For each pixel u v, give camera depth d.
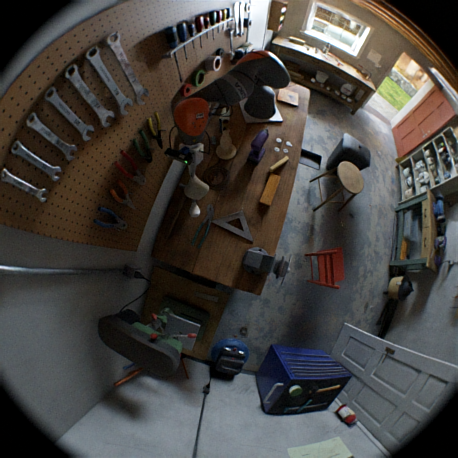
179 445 0.392
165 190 1.036
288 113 1.259
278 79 0.565
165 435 0.455
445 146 0.818
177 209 1.107
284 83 0.585
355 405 0.750
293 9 0.872
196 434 0.558
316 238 2.024
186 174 1.164
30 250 0.233
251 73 0.539
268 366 1.480
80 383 0.365
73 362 0.371
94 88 0.247
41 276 0.279
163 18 0.221
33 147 0.158
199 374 1.451
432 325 0.808
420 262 1.287
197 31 0.399
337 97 2.188
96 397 0.460
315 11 0.778
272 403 0.957
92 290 0.565
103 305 0.659
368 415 0.477
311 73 2.307
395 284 1.708
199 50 0.556
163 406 0.780
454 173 0.772
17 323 0.131
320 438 0.457
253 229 1.118
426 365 0.307
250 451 0.420
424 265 1.286
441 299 0.833
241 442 0.528
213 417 0.814
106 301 0.684
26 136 0.121
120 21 0.117
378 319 1.856
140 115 0.505
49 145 0.208
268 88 1.012
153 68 0.404
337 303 1.910
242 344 1.684
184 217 1.123
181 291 1.155
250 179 1.163
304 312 1.898
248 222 1.124
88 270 0.509
